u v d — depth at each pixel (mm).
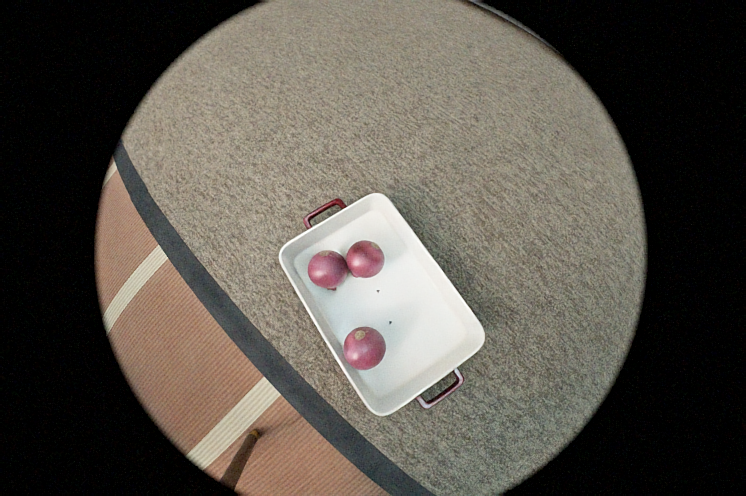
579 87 664
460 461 414
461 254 516
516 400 442
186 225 529
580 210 545
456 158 575
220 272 503
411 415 437
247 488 388
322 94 624
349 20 715
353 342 400
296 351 465
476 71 655
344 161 570
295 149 579
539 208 545
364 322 473
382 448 422
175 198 547
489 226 532
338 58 662
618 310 484
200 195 548
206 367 449
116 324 463
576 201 551
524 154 582
